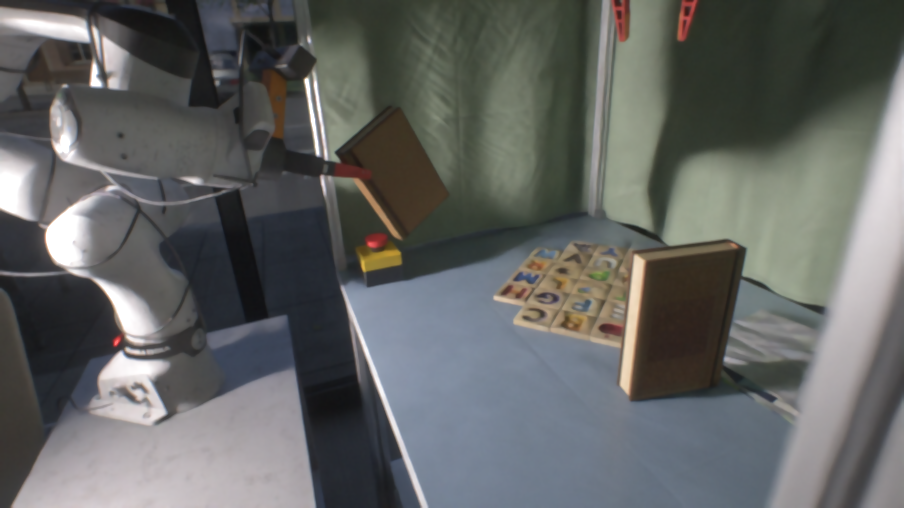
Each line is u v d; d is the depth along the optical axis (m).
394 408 0.534
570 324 0.661
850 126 0.602
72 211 0.638
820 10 0.616
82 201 0.665
